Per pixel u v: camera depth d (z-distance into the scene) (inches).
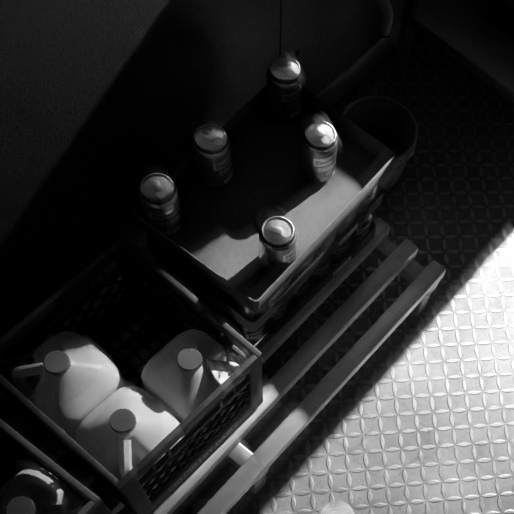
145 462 57.82
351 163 68.71
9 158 55.60
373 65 93.35
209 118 73.00
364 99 84.86
